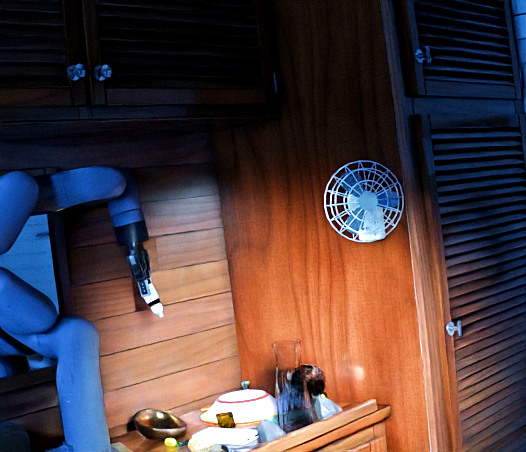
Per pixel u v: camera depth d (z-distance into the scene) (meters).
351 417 1.974
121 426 2.116
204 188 2.364
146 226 2.039
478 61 2.216
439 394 2.024
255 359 2.378
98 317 2.088
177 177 2.296
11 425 1.785
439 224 2.022
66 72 1.728
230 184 2.367
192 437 1.967
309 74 2.141
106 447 1.841
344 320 2.155
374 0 1.985
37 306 1.753
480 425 2.131
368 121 2.039
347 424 1.965
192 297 2.311
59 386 1.823
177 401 2.252
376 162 2.037
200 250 2.341
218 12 2.049
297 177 2.205
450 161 2.099
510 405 2.257
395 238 2.025
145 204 2.213
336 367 2.188
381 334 2.083
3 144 1.923
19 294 1.727
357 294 2.119
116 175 1.924
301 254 2.225
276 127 2.233
